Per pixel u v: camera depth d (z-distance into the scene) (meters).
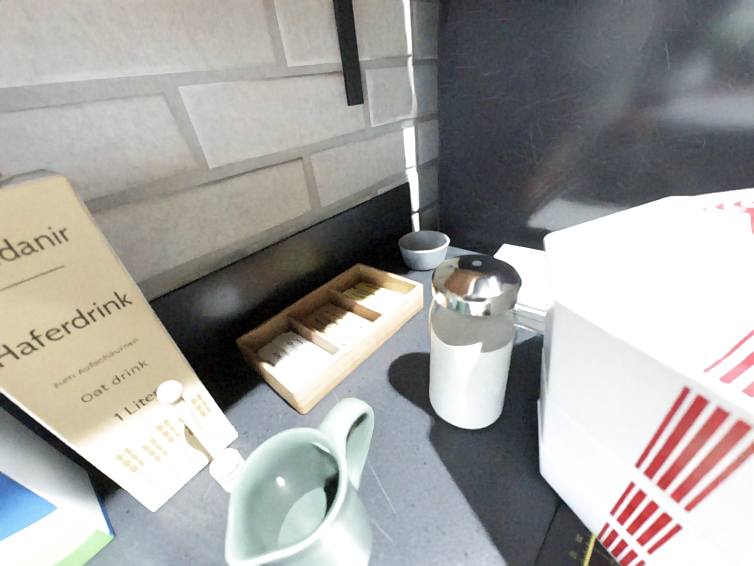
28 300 0.133
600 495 0.144
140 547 0.192
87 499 0.201
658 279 0.100
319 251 0.387
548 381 0.148
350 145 0.384
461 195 0.456
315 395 0.263
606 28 0.273
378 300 0.366
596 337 0.109
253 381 0.302
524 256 0.376
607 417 0.120
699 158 0.273
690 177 0.283
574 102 0.315
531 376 0.265
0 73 0.172
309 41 0.303
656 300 0.096
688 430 0.090
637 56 0.268
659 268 0.102
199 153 0.265
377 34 0.362
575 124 0.323
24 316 0.134
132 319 0.169
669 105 0.270
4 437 0.165
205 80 0.251
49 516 0.166
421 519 0.187
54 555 0.172
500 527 0.179
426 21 0.416
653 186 0.304
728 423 0.079
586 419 0.132
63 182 0.132
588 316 0.103
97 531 0.188
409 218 0.513
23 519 0.156
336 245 0.406
